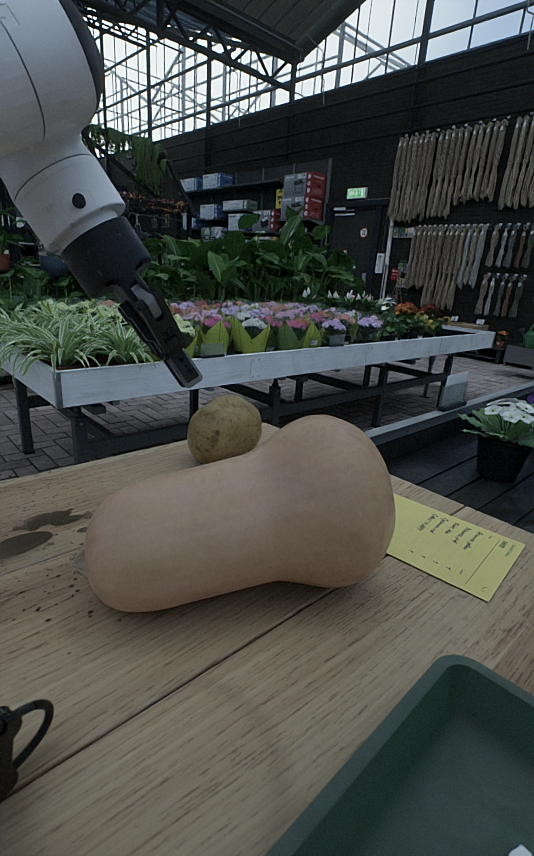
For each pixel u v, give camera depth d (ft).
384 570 1.152
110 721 0.727
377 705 0.787
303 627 0.949
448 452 3.467
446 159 23.085
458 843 0.592
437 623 0.986
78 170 1.304
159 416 11.169
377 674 0.849
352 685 0.822
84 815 0.603
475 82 22.134
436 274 24.972
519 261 21.858
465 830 0.607
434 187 23.720
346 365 8.575
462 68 22.443
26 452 8.516
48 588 1.007
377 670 0.857
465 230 23.131
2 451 8.600
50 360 5.520
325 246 19.922
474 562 1.205
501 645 0.938
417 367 19.895
